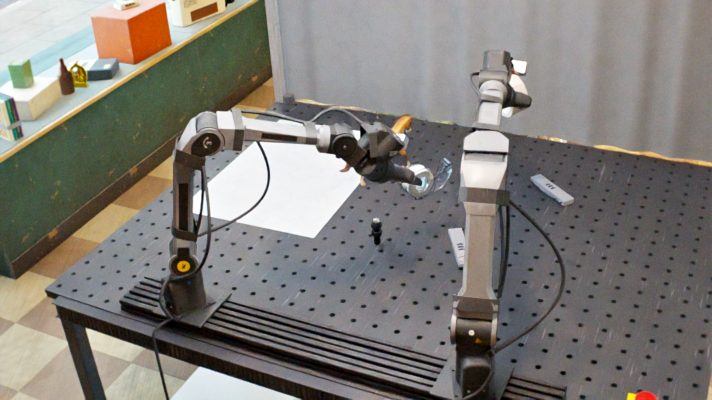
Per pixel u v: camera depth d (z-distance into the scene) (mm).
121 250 2067
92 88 3864
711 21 2091
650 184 2192
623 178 2228
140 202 4009
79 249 3675
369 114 2671
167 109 4331
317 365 1644
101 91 3831
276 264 1978
